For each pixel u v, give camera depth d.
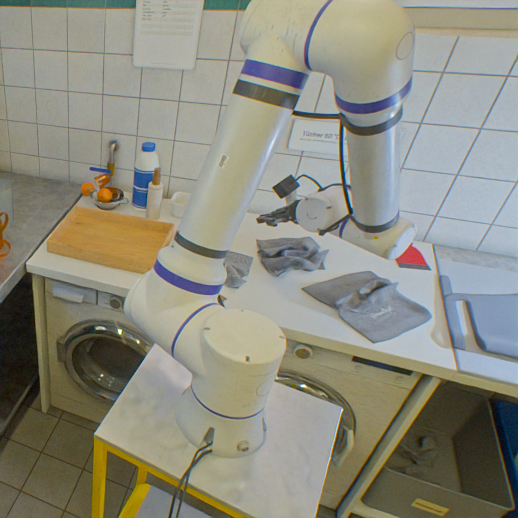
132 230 1.886
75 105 2.026
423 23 1.466
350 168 1.026
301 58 0.847
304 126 1.683
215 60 1.697
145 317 1.134
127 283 1.648
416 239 1.733
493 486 1.663
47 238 1.894
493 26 1.403
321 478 1.036
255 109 0.907
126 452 1.120
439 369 1.301
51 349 2.117
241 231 1.847
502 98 1.417
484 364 1.284
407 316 1.438
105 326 1.845
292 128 1.709
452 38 1.392
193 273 1.041
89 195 2.113
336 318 1.457
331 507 1.897
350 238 1.221
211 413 1.052
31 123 2.170
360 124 0.895
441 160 1.567
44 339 2.090
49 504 2.004
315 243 1.709
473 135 1.495
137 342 1.804
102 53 1.859
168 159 1.978
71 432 2.263
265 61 0.879
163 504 1.644
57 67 1.968
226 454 1.078
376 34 0.746
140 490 1.793
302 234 1.806
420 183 1.630
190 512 1.617
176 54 1.736
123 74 1.865
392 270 1.613
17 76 2.069
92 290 1.805
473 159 1.529
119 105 1.941
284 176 1.813
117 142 2.027
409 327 1.404
